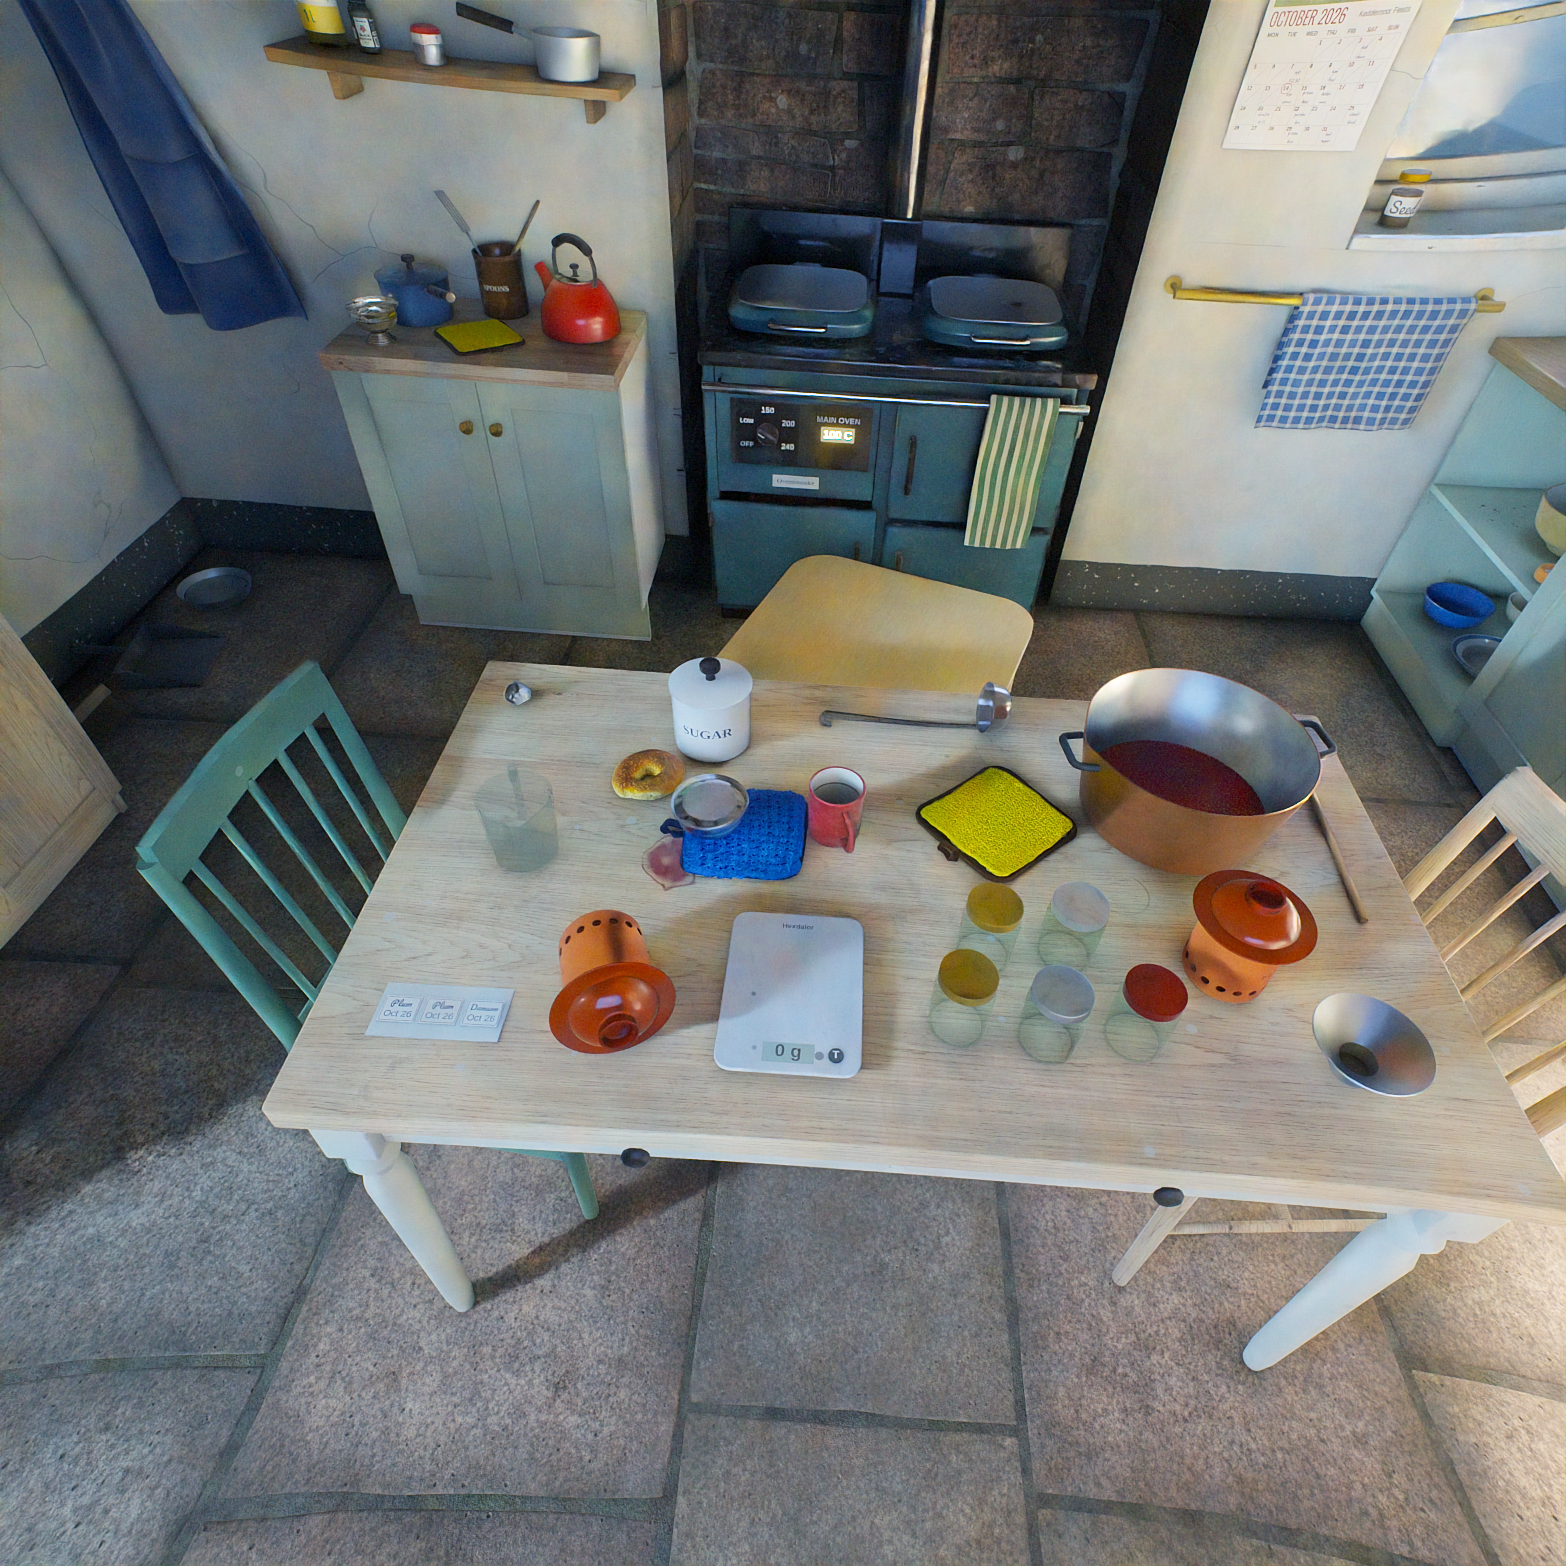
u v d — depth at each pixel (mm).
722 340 2487
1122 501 2924
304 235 2537
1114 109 2625
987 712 1559
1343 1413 1557
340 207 2485
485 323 2455
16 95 2412
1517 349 2486
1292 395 2587
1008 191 2768
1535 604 2379
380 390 2380
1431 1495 1504
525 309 2521
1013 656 2107
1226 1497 1473
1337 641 3103
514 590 2767
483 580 2750
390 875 1278
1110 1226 1738
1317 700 2876
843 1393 1534
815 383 2489
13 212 2524
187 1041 1922
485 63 2224
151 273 2579
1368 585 3089
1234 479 2861
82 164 2479
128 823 2324
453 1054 1097
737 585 2885
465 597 2794
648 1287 1631
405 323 2431
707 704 1382
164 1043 1917
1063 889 1178
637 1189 1746
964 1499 1448
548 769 1436
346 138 2380
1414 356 2505
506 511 2591
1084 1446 1501
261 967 2050
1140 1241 1558
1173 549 3031
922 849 1351
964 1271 1672
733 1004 1136
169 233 2442
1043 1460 1486
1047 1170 1051
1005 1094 1090
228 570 3023
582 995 1034
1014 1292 1654
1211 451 2806
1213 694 1447
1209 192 2356
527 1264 1650
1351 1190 1041
